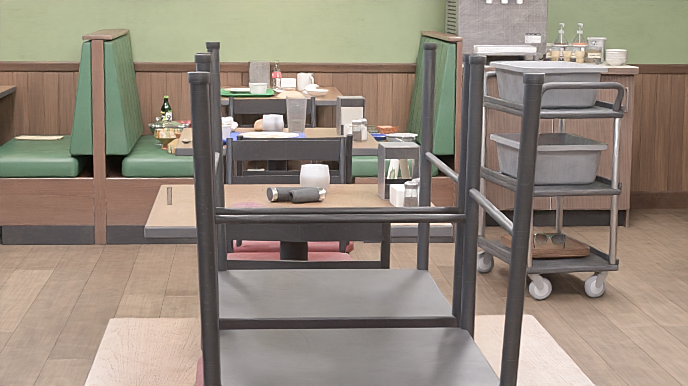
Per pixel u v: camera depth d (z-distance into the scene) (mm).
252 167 8636
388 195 3993
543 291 6211
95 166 7410
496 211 1919
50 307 6005
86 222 7448
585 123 8015
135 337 2417
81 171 7683
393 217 2138
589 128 8020
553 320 5841
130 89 8019
